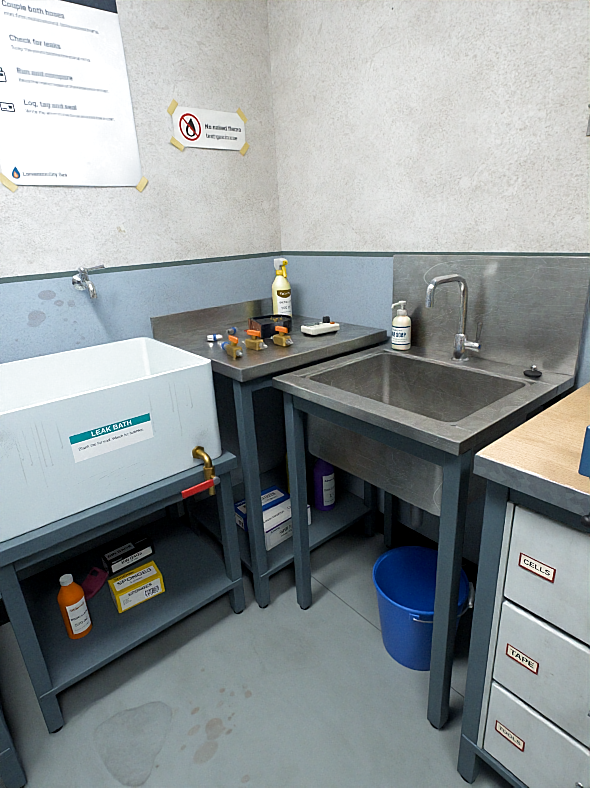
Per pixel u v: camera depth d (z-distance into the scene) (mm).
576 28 1019
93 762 1166
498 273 1268
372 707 1261
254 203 1866
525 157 1165
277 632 1511
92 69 1396
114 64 1430
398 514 1865
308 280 1921
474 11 1169
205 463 1273
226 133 1717
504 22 1124
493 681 951
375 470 1162
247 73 1718
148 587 1467
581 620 751
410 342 1520
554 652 805
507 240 1252
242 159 1787
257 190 1861
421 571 1503
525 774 929
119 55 1433
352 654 1419
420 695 1285
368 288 1679
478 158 1256
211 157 1704
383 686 1316
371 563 1794
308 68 1632
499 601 868
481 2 1152
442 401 1389
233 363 1325
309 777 1109
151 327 1690
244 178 1811
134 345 1625
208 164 1703
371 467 1170
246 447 1382
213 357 1400
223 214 1789
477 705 984
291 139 1787
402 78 1367
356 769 1120
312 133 1695
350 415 1090
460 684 1309
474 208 1300
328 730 1209
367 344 1584
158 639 1510
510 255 1256
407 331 1491
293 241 1931
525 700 881
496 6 1128
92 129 1433
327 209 1735
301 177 1798
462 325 1331
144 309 1675
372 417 1034
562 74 1061
